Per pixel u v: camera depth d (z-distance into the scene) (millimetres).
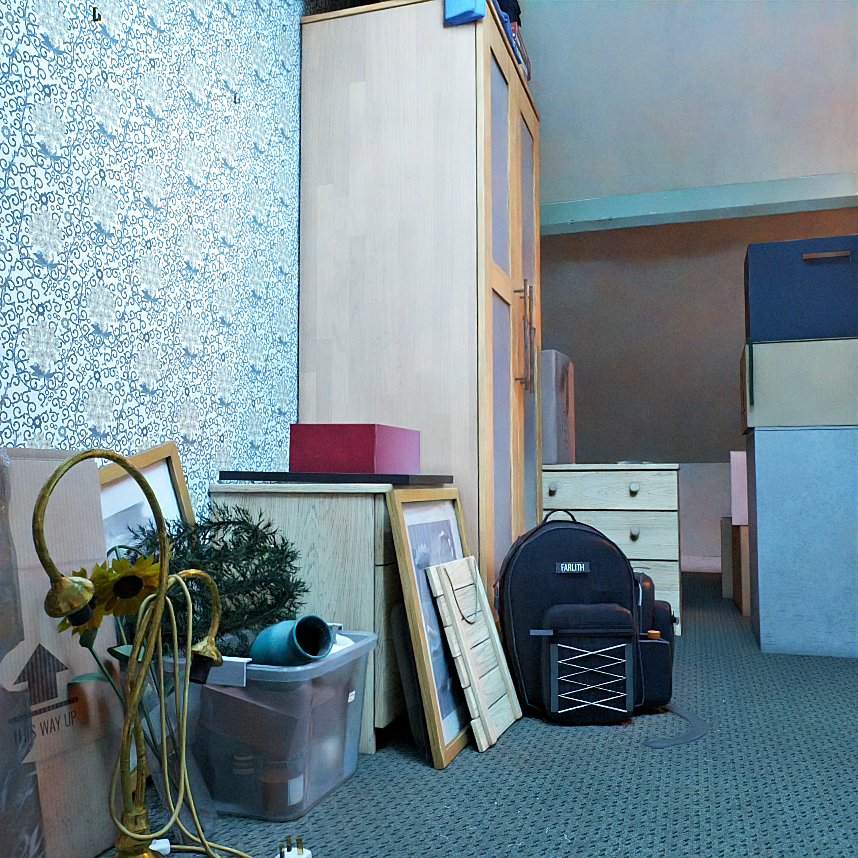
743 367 2830
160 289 1659
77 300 1433
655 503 2958
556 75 3124
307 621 1384
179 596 1412
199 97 1807
